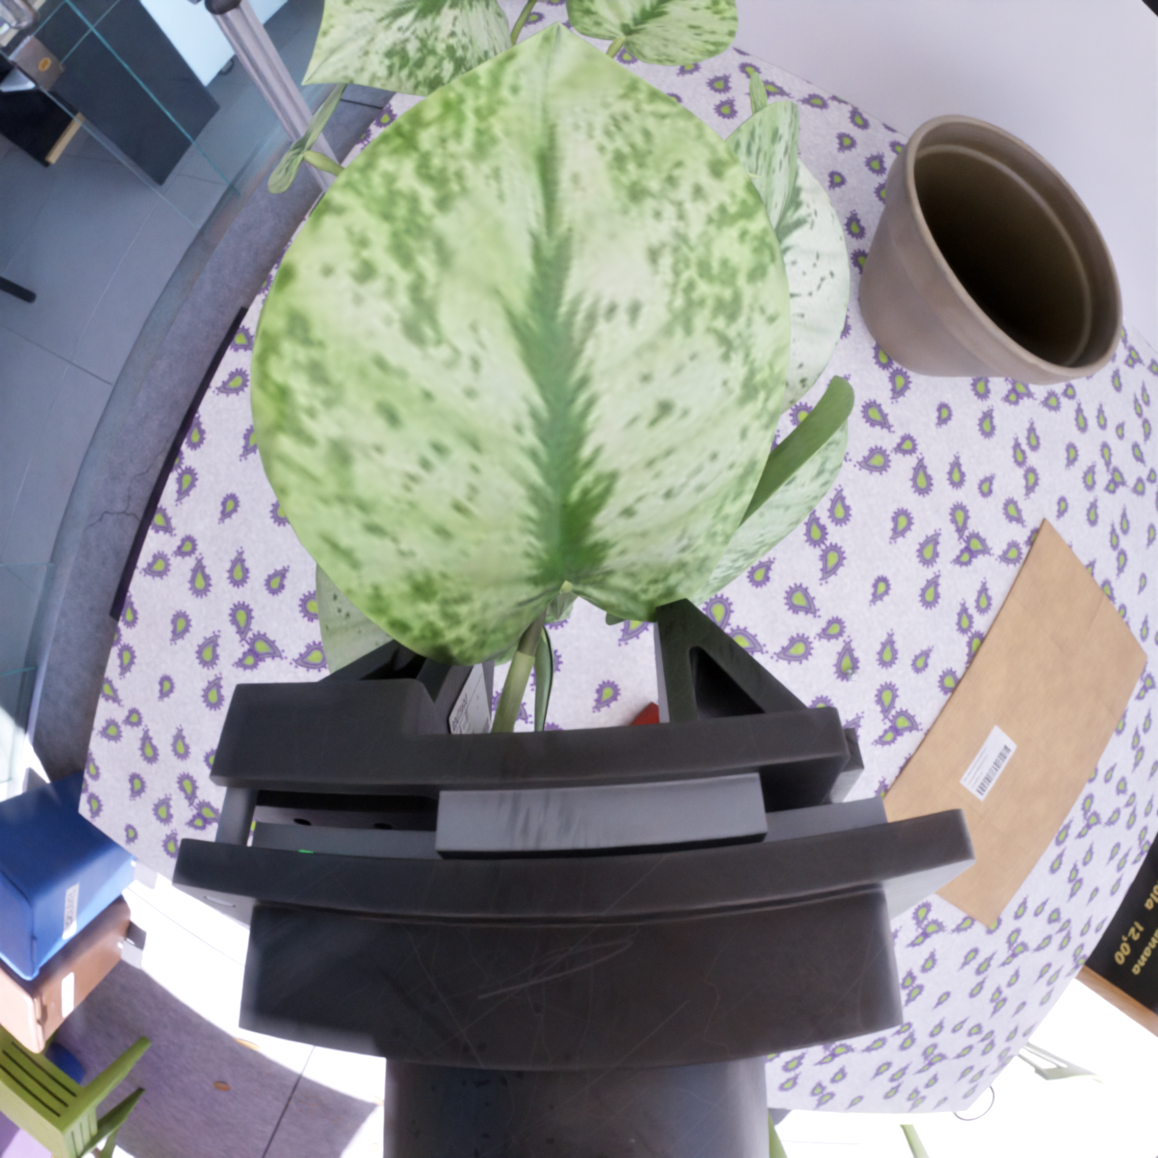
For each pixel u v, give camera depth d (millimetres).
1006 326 499
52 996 967
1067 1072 648
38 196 1350
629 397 95
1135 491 574
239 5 237
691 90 550
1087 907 597
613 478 103
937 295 377
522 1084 55
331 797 86
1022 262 454
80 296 1375
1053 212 385
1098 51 241
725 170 81
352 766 78
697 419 99
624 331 90
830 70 512
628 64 548
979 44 346
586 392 93
